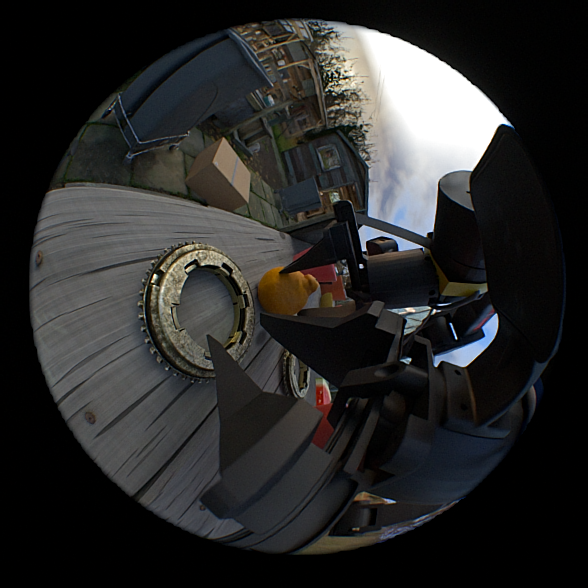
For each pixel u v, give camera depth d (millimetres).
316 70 2548
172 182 846
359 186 4160
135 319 69
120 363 54
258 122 1611
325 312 200
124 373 54
